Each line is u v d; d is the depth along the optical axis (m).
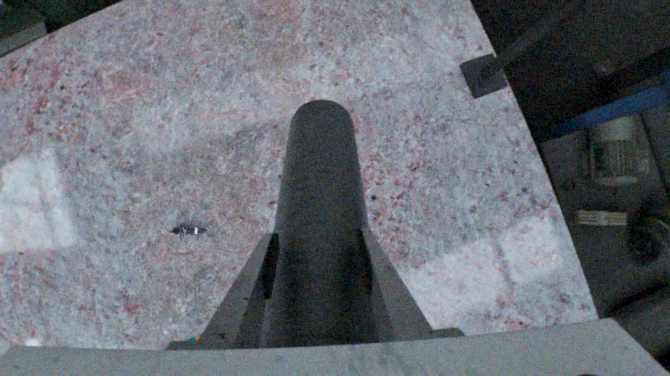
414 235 0.530
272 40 0.540
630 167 0.991
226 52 0.534
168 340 0.497
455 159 0.542
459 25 0.561
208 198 0.516
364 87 0.543
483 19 1.380
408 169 0.537
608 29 1.419
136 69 0.524
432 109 0.546
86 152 0.510
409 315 0.084
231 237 0.514
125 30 0.527
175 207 0.512
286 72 0.537
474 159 0.544
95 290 0.495
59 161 0.506
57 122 0.510
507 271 0.534
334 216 0.159
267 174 0.524
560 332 0.051
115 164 0.511
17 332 0.481
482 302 0.528
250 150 0.525
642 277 1.111
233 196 0.518
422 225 0.532
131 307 0.497
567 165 1.122
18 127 0.505
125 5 0.531
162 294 0.501
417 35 0.555
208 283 0.507
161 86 0.524
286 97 0.534
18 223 0.495
